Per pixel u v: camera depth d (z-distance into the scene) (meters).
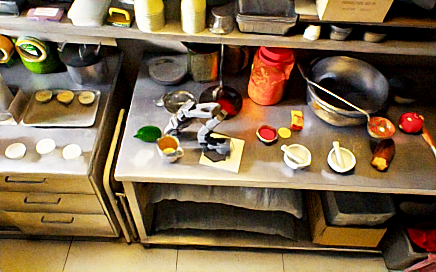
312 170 1.327
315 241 1.863
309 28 1.173
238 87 1.582
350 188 1.308
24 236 1.944
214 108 1.148
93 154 1.329
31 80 1.532
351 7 1.081
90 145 1.338
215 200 1.685
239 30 1.204
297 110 1.516
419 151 1.415
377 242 1.765
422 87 1.654
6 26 1.163
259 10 1.214
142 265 1.882
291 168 1.327
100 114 1.436
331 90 1.553
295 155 1.301
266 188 1.644
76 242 1.938
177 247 1.952
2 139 1.332
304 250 1.984
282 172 1.314
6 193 1.469
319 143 1.410
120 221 1.690
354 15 1.104
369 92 1.516
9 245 1.910
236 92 1.543
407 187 1.306
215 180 1.281
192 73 1.560
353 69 1.546
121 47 1.689
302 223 1.954
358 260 1.968
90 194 1.469
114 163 1.502
